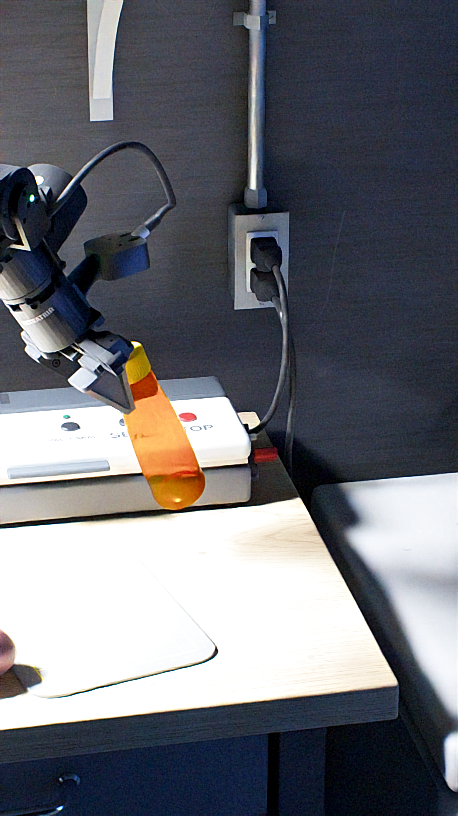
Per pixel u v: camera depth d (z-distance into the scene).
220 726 1.675
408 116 2.120
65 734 1.646
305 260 2.163
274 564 1.886
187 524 1.960
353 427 2.260
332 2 2.051
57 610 1.798
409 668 1.823
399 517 2.085
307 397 2.232
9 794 1.726
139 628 1.769
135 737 1.662
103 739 1.656
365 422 2.261
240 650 1.742
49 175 1.708
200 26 2.033
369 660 1.728
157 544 1.921
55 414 2.007
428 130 2.131
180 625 1.775
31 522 1.962
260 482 2.046
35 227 1.644
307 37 2.061
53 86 2.027
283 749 1.769
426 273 2.200
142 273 2.130
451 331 2.236
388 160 2.136
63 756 1.657
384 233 2.170
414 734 1.828
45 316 1.700
